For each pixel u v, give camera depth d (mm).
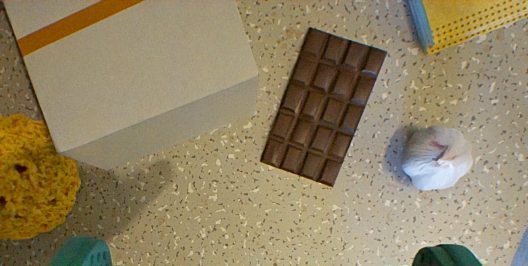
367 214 351
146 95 265
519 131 328
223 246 371
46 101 275
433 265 98
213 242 372
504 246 339
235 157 361
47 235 394
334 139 344
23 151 321
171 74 261
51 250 395
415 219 346
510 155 331
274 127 349
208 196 368
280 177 357
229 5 252
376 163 345
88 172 381
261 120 354
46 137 337
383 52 330
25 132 330
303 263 363
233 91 270
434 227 345
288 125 346
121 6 260
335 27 337
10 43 377
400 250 351
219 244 372
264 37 346
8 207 324
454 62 328
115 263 387
